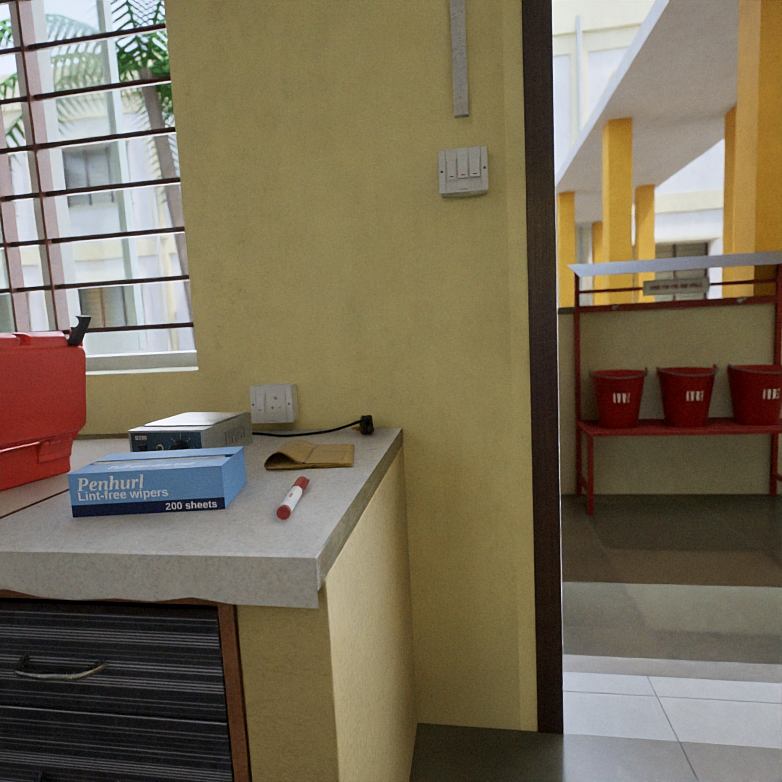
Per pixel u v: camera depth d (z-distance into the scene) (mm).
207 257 1266
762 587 1876
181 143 1242
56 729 673
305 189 1208
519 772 1164
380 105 1159
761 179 2635
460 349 1196
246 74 1198
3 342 807
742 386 2536
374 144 1171
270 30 1177
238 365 1286
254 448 1092
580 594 1895
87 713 662
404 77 1144
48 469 937
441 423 1223
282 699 615
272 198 1223
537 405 1178
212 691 629
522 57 1102
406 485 1255
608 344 2846
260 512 699
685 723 1277
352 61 1157
